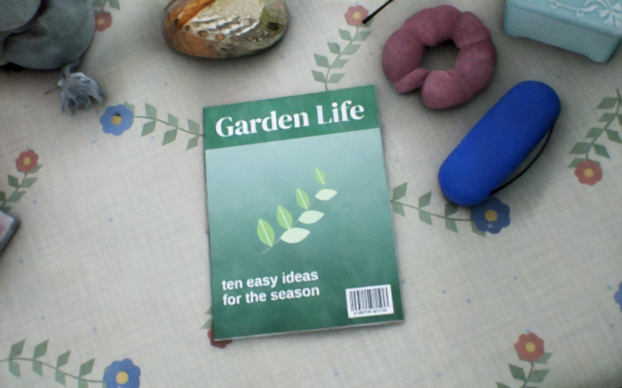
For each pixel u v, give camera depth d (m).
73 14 0.867
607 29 0.779
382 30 0.889
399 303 0.784
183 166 0.870
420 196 0.823
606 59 0.831
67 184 0.883
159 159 0.877
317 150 0.848
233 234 0.831
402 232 0.813
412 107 0.855
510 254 0.791
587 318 0.762
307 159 0.846
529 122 0.786
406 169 0.834
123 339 0.819
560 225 0.792
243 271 0.817
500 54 0.858
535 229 0.794
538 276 0.780
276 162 0.850
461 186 0.779
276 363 0.788
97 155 0.890
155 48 0.923
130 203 0.866
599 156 0.809
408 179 0.830
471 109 0.844
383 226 0.811
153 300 0.826
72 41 0.894
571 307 0.767
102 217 0.865
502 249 0.793
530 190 0.808
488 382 0.757
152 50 0.922
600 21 0.781
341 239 0.813
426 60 0.869
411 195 0.824
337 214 0.822
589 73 0.839
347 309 0.790
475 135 0.795
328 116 0.858
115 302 0.830
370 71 0.875
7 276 0.858
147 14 0.939
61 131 0.905
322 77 0.881
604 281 0.770
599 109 0.825
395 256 0.800
